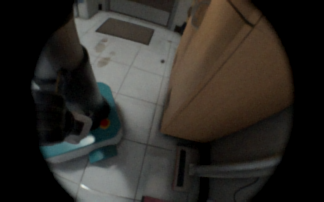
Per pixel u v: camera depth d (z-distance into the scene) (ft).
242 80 0.894
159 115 2.745
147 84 3.118
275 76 0.785
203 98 1.180
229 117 1.401
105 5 4.365
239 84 0.936
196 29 1.616
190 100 1.252
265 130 1.290
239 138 1.670
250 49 0.674
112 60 3.238
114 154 1.808
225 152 1.866
